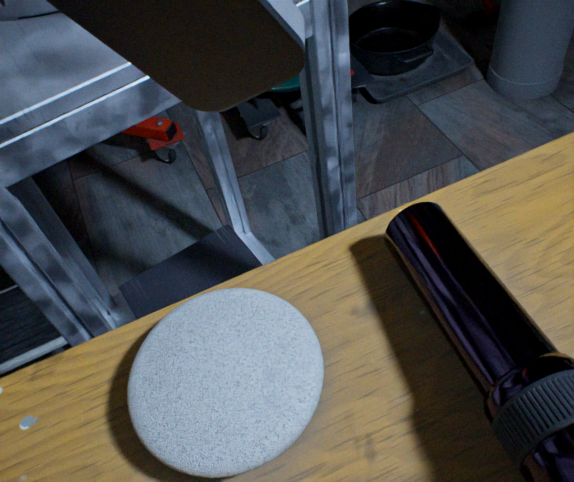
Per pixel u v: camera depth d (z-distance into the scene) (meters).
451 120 1.672
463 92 1.742
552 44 1.552
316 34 0.531
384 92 1.786
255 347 0.233
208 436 0.213
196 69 0.083
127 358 0.264
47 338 1.087
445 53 1.866
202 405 0.221
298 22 0.081
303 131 1.727
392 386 0.239
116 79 0.446
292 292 0.275
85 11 0.074
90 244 1.547
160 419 0.219
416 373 0.242
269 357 0.230
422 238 0.245
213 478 0.225
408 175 1.558
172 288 1.103
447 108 1.707
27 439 0.246
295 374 0.224
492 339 0.206
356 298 0.268
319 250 0.289
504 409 0.192
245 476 0.224
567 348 0.241
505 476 0.213
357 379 0.243
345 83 0.592
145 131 1.600
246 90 0.088
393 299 0.266
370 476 0.219
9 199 0.457
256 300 0.248
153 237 1.533
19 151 0.439
